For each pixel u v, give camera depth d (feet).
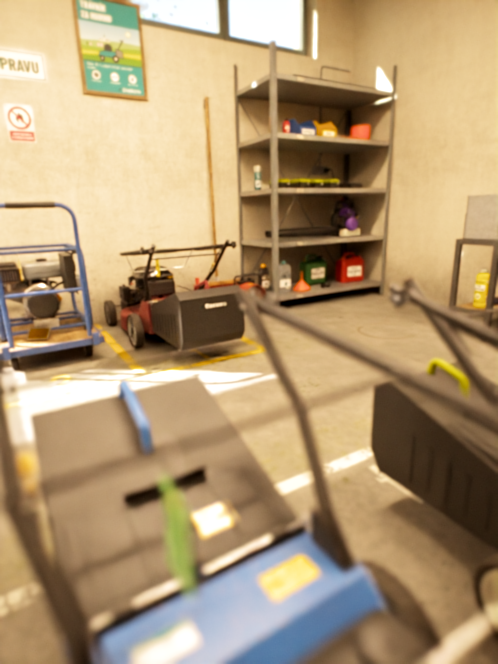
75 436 2.459
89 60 8.603
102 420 2.595
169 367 6.867
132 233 9.853
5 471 1.565
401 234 11.380
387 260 11.943
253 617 1.652
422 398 3.035
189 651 1.530
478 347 7.382
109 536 1.953
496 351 7.152
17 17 7.881
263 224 11.601
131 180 9.574
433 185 10.319
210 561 1.897
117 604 1.698
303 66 11.133
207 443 2.551
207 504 2.164
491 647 2.364
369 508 3.492
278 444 4.494
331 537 1.881
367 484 3.797
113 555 1.876
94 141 9.010
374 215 12.083
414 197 10.840
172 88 9.576
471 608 2.597
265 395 5.707
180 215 10.344
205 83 9.929
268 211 11.589
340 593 1.757
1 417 1.664
